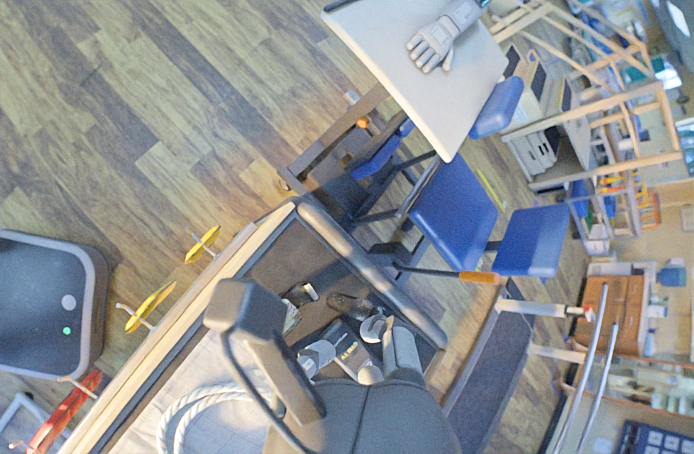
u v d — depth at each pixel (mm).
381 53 491
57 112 839
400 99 505
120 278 933
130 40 1006
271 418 65
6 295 544
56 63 830
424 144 1804
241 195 1219
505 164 2301
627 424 1784
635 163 1560
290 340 349
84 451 197
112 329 887
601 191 2398
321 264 383
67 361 618
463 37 653
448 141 546
